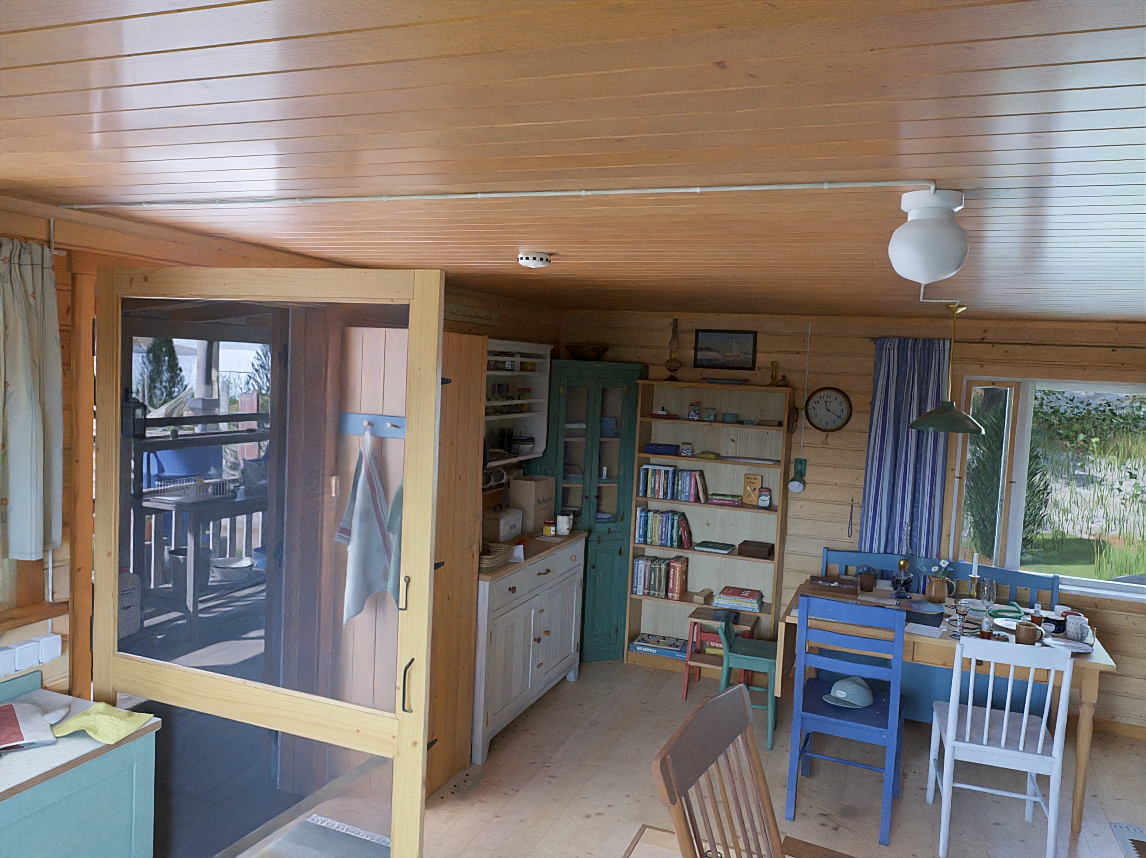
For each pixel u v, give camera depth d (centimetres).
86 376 244.1
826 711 358.8
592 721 447.7
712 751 194.7
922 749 434.0
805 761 397.8
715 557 541.6
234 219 242.4
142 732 217.5
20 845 191.0
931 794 377.8
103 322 240.9
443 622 358.6
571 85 111.6
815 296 388.8
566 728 437.5
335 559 217.7
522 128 133.2
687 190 168.9
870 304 416.2
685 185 168.5
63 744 206.1
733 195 176.5
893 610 337.0
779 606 522.3
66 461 242.3
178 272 230.2
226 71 113.1
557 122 129.1
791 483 511.5
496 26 93.2
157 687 240.5
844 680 374.0
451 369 349.5
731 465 535.0
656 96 114.5
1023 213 180.3
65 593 245.0
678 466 547.4
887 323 497.5
